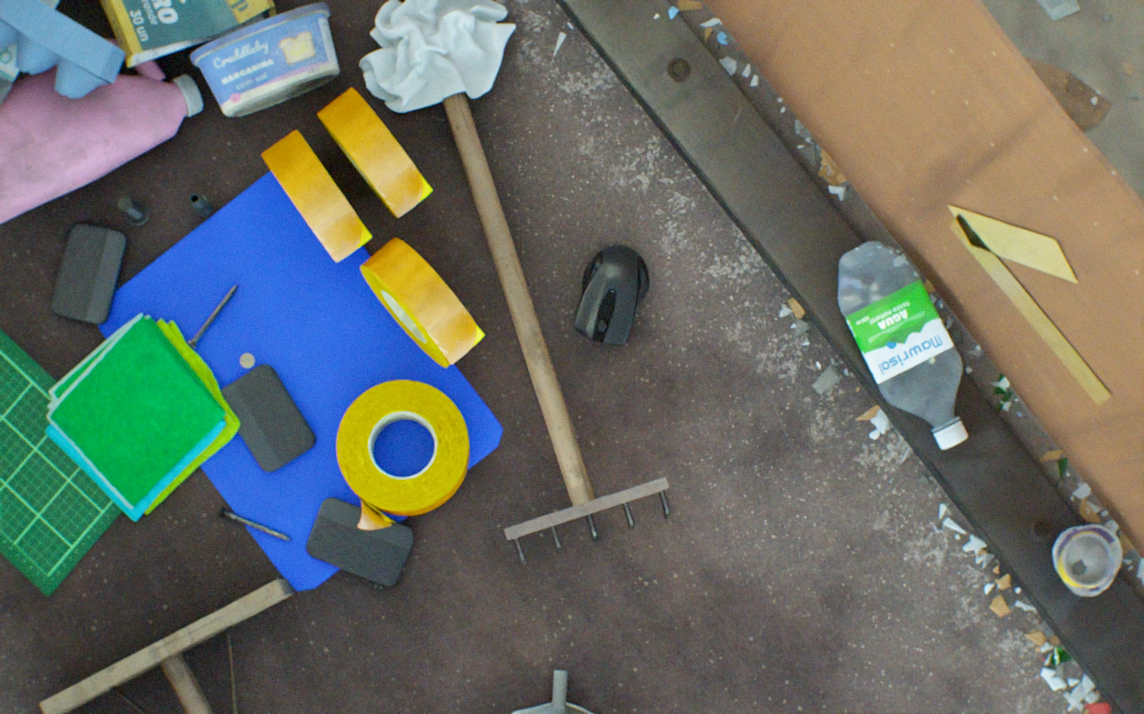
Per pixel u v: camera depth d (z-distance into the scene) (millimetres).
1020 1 2862
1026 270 1690
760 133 1950
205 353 1959
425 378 1958
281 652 1933
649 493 1877
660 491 1897
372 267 1855
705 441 1956
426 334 1848
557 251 1973
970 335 1945
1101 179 1429
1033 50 2855
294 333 1961
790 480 1953
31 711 1925
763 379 1962
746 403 1960
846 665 1935
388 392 1910
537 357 1904
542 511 1948
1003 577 1942
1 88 1986
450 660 1933
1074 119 2843
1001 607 1939
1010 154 1550
